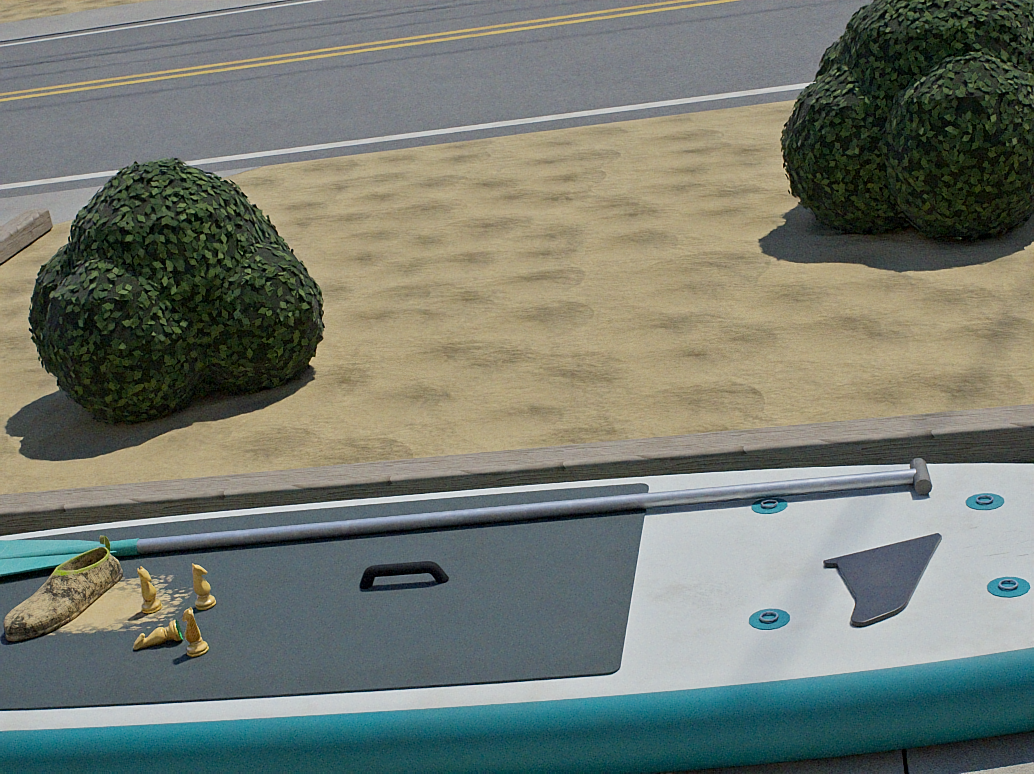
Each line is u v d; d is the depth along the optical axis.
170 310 4.147
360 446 3.873
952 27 4.513
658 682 2.407
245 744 2.488
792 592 2.591
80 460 4.079
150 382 4.136
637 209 5.475
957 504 2.784
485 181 6.194
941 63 4.510
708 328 4.264
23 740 2.568
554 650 2.529
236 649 2.694
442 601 2.738
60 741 2.553
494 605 2.696
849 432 3.282
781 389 3.795
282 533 3.043
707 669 2.417
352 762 2.460
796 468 3.031
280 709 2.505
